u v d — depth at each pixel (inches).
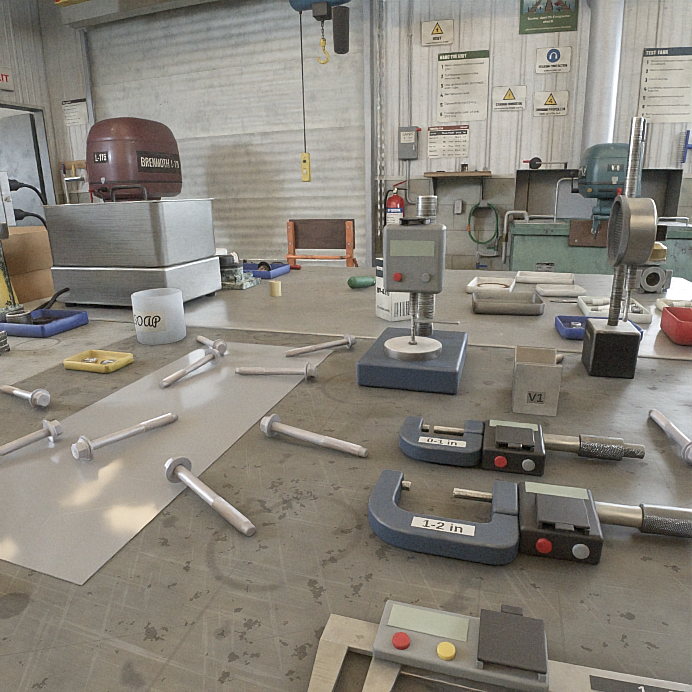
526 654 7.73
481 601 9.79
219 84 163.89
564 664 8.08
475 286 39.79
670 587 9.86
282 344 27.42
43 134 187.47
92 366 23.33
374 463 15.11
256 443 16.47
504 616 8.50
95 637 9.01
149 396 20.45
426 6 140.50
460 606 9.69
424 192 156.31
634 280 16.72
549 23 132.31
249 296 40.80
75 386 21.76
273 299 39.39
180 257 35.90
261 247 175.47
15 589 10.14
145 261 34.50
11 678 8.09
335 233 128.98
